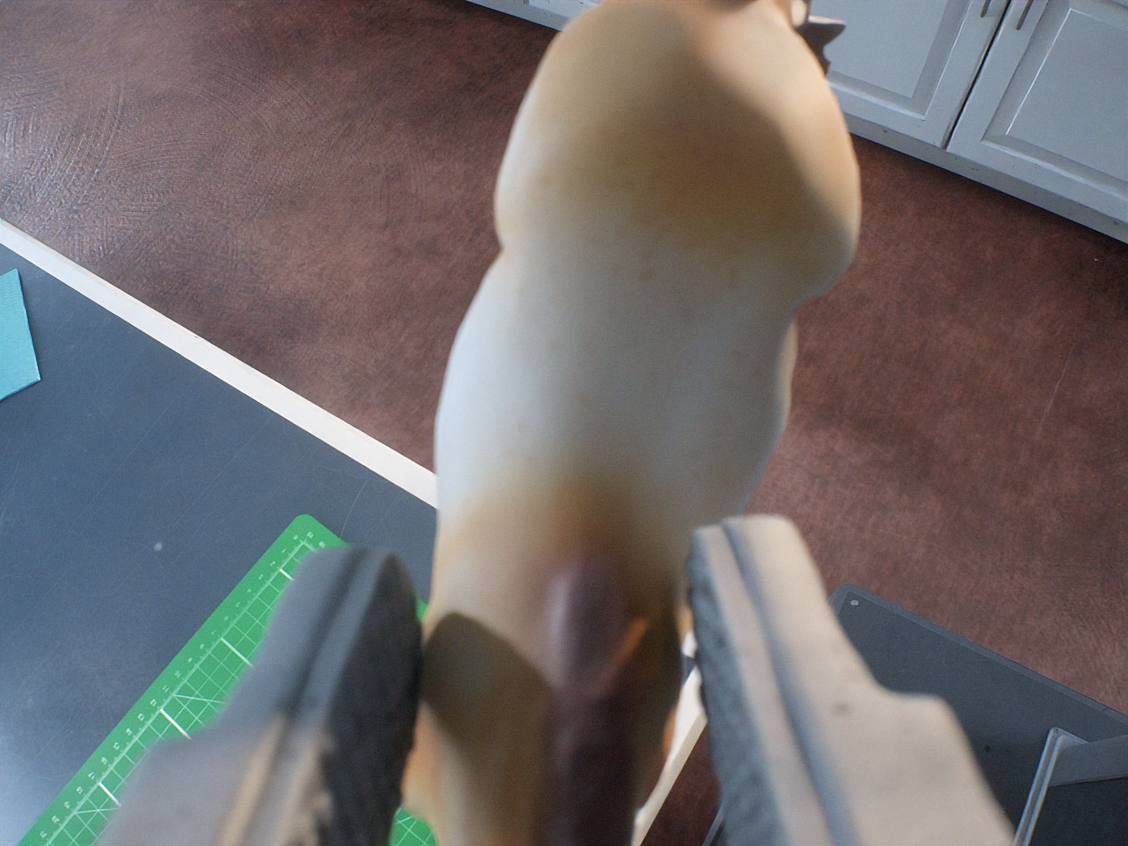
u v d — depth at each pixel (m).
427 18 2.011
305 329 1.599
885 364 1.459
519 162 0.103
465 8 2.016
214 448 0.504
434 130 1.821
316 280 1.653
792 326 0.108
